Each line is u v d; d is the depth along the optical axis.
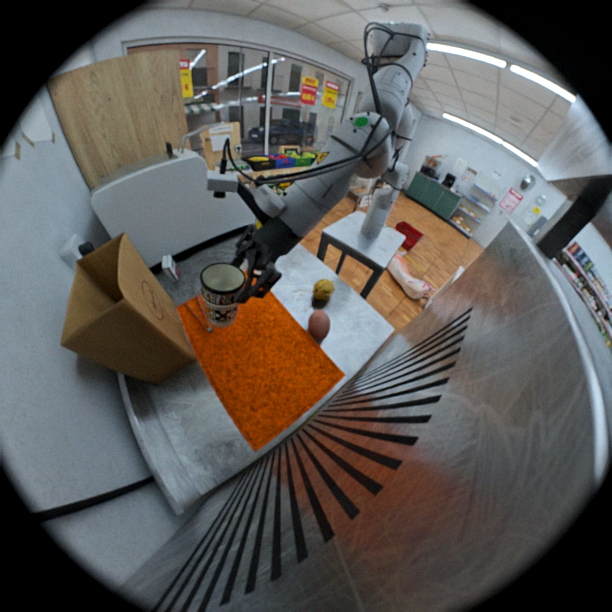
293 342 0.434
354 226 0.744
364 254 0.630
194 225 0.510
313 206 0.215
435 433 0.061
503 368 0.051
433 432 0.063
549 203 1.581
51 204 0.142
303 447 0.203
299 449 0.208
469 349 0.091
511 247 0.113
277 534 0.055
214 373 0.360
